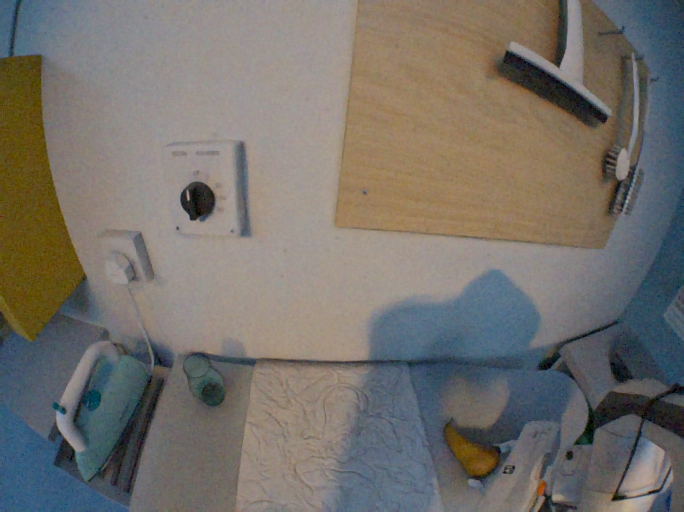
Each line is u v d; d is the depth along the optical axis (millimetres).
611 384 375
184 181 269
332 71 246
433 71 221
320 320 444
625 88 183
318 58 237
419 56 213
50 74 175
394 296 422
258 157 294
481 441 324
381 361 527
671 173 277
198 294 404
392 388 440
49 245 274
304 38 223
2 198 157
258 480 266
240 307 422
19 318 188
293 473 286
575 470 120
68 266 325
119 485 190
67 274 321
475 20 184
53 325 406
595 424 115
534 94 224
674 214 358
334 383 445
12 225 184
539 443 221
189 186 258
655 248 441
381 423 374
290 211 334
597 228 337
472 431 346
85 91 211
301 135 283
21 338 319
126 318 442
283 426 358
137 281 387
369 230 353
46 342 355
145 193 305
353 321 449
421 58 214
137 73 218
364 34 202
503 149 266
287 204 328
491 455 255
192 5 184
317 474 288
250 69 238
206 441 308
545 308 491
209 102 254
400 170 281
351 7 204
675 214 352
